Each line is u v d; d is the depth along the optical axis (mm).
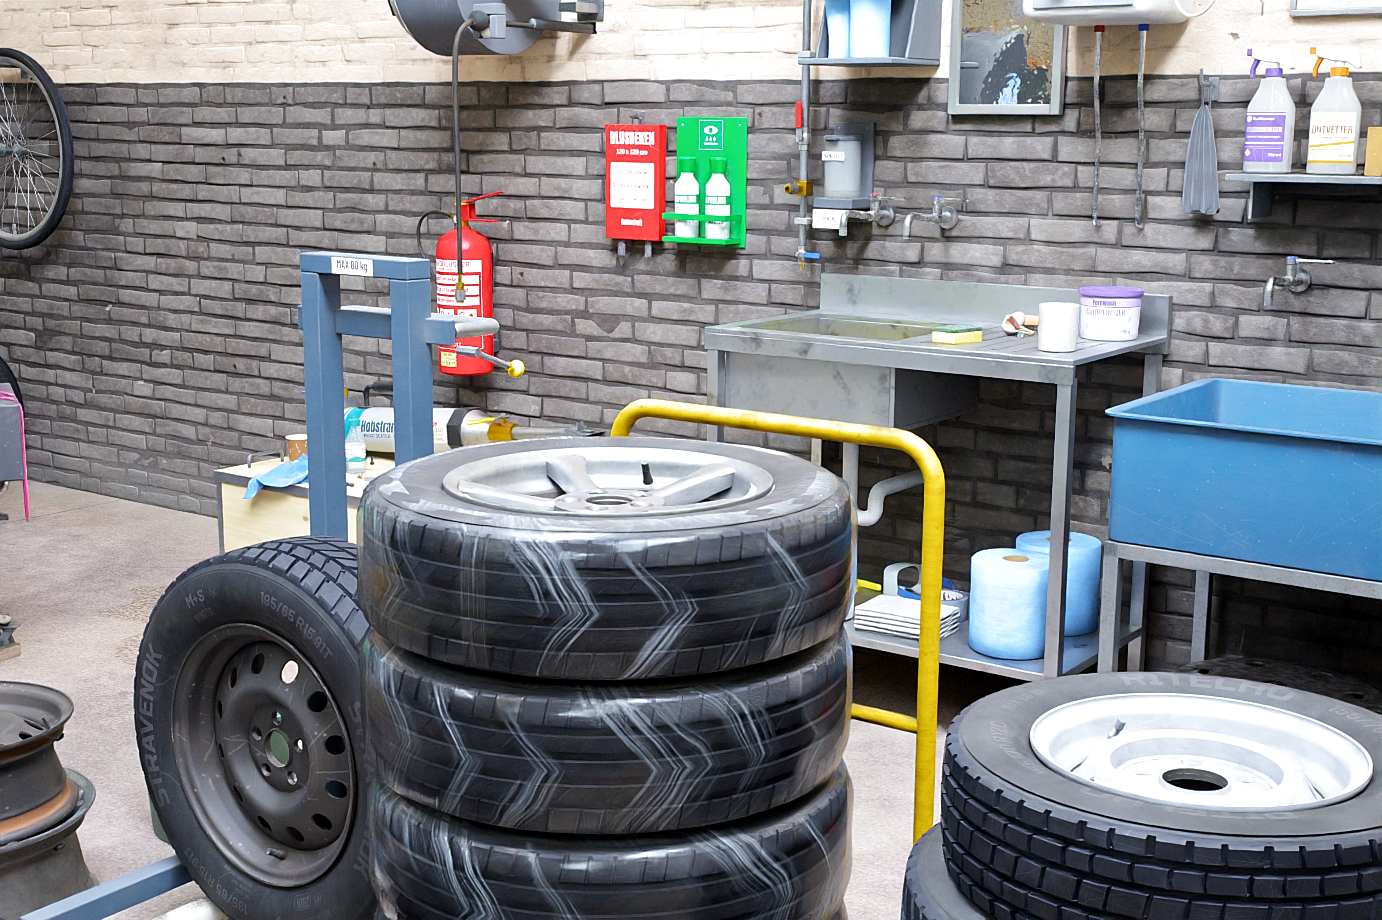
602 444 2423
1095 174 3893
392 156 5196
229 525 4895
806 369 3886
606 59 4683
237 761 2761
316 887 2657
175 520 5911
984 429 4195
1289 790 1747
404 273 2660
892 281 4250
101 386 6197
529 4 4612
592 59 4713
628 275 4751
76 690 4162
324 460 2832
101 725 3925
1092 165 3939
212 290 5768
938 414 3942
